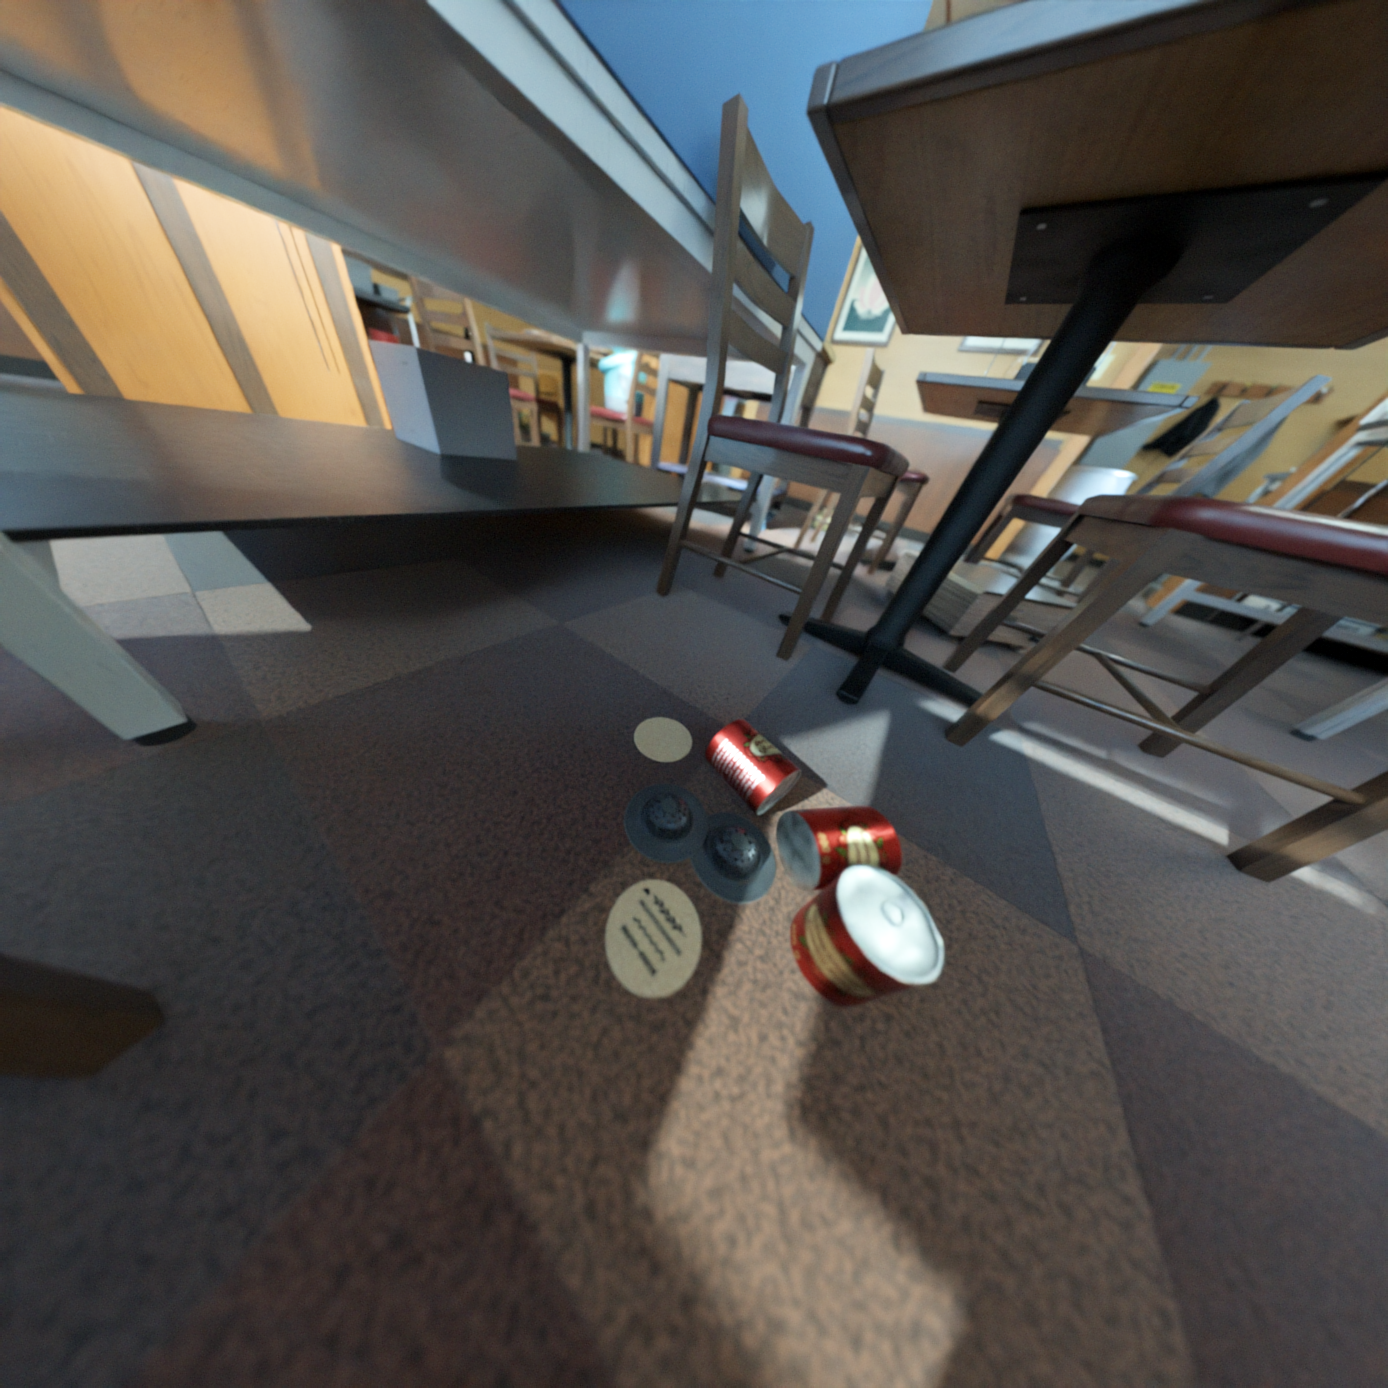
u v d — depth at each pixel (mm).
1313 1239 254
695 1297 197
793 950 342
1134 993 368
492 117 500
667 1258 205
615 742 528
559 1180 220
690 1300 196
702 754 539
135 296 1099
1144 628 1829
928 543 721
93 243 1018
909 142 382
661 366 2004
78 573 633
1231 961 416
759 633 937
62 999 197
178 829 337
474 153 583
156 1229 187
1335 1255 250
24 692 425
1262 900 499
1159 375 3212
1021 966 370
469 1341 178
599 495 922
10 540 301
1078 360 513
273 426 906
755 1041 287
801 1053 286
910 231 515
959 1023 321
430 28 338
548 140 448
